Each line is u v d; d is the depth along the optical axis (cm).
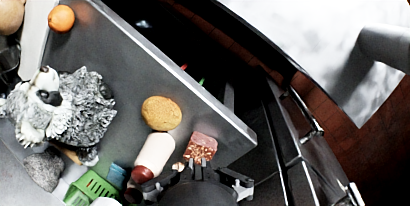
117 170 43.0
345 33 34.4
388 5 28.0
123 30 29.6
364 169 131.3
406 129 106.2
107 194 46.0
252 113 63.5
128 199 31.8
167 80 31.9
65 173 54.5
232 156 36.3
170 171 22.7
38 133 18.3
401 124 105.9
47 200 48.3
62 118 22.4
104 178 48.8
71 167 51.2
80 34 31.0
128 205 48.4
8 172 42.2
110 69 33.0
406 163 119.2
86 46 31.9
